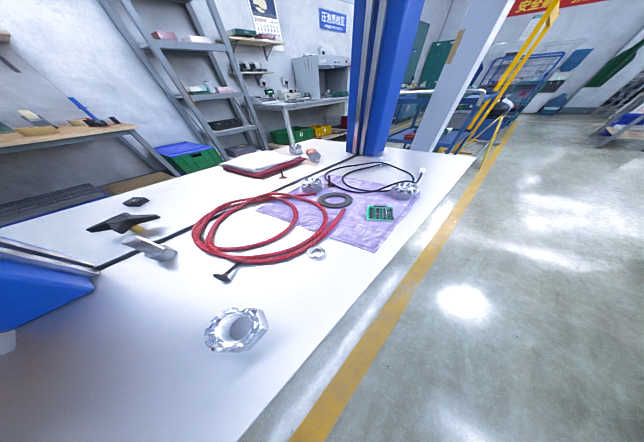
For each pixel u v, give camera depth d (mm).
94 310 207
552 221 1205
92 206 405
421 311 780
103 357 169
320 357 666
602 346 652
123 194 447
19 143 920
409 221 309
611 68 3408
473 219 1261
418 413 543
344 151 641
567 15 3363
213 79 1844
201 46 1419
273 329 182
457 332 710
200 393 146
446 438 503
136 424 134
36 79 1199
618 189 1480
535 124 3430
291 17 2003
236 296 212
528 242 1067
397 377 611
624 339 666
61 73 1249
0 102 1161
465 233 1153
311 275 231
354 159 569
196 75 1737
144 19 1354
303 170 516
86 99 1381
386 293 854
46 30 1130
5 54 1088
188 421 134
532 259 969
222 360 163
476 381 594
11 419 139
